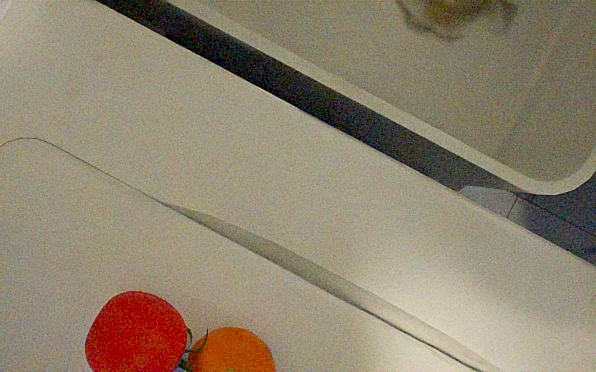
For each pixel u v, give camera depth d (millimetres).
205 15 847
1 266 770
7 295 768
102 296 768
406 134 894
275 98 787
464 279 775
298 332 766
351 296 789
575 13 1155
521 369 771
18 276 769
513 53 1163
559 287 774
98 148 781
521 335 772
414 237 776
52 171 774
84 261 770
